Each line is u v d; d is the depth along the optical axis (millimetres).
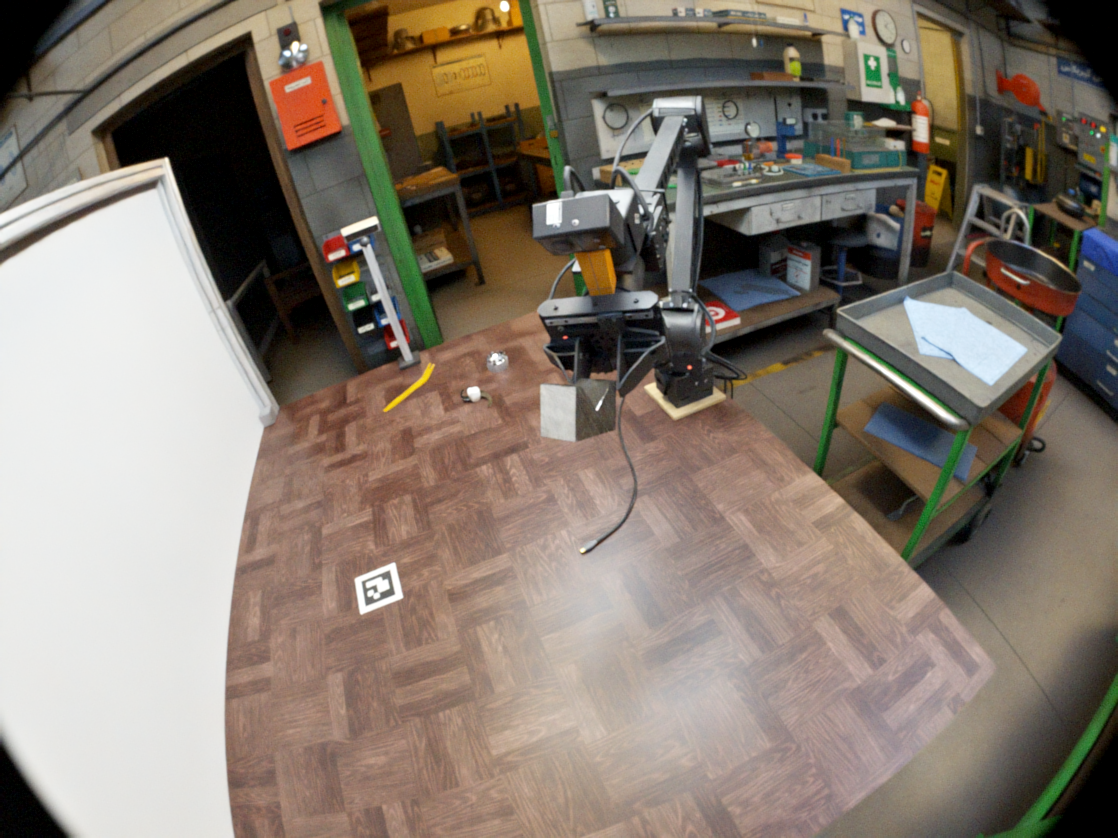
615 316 413
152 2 917
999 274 1018
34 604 256
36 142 956
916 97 2366
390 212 2080
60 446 390
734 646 536
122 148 3732
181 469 707
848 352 947
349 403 1164
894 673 441
